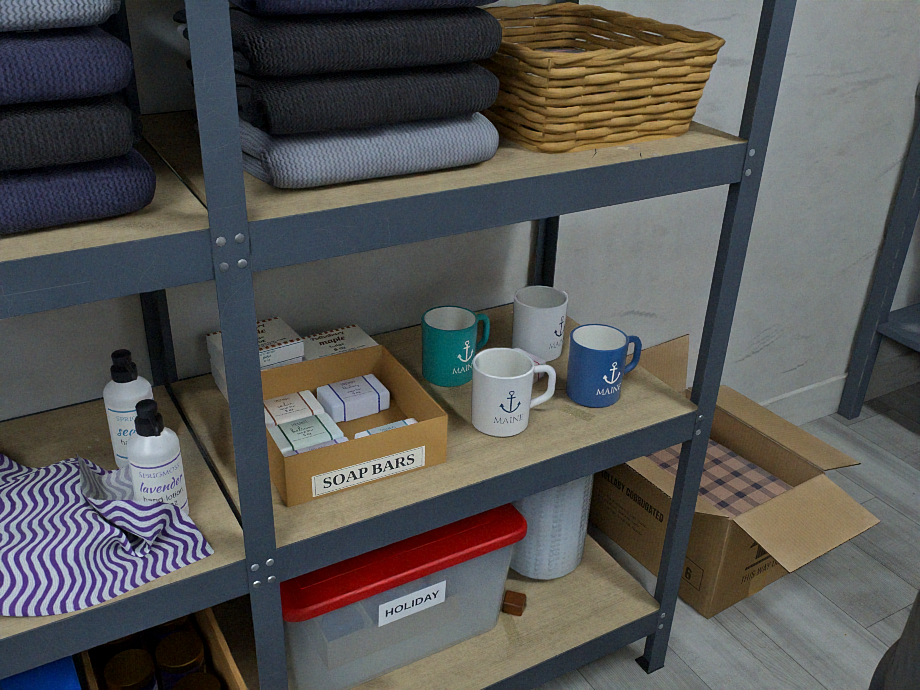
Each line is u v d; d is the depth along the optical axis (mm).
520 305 1405
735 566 1682
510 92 1084
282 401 1258
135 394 1114
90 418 1269
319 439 1182
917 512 2014
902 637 898
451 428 1273
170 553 1032
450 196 948
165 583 992
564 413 1315
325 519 1094
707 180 1128
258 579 1046
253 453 965
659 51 1049
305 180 908
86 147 781
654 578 1807
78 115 780
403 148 948
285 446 1165
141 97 1180
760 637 1678
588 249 1694
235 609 1500
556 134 1059
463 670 1403
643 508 1789
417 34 898
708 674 1599
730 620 1713
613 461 1283
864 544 1915
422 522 1144
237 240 847
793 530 1595
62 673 1104
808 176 1917
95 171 821
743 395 2019
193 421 1270
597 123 1076
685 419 1324
